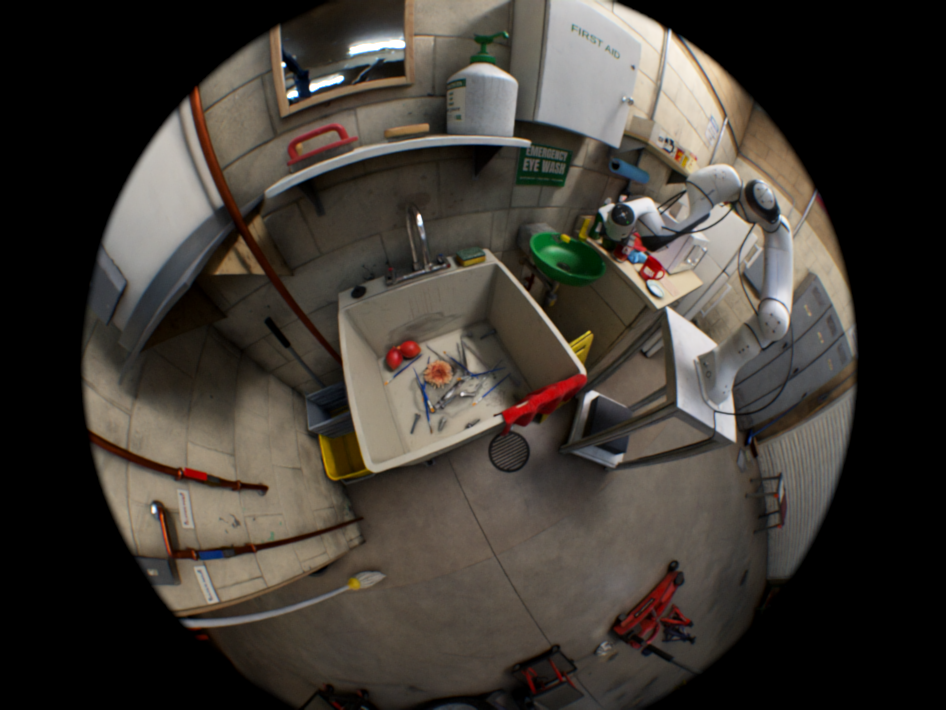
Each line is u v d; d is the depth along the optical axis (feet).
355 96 0.634
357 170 1.239
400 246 2.139
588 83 0.584
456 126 0.976
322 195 1.265
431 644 1.809
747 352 0.913
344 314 2.048
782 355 1.783
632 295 2.413
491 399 2.678
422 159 1.398
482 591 2.614
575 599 2.346
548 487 3.676
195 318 0.946
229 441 1.302
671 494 3.282
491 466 3.895
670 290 2.295
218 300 1.274
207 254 0.436
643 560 2.557
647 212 1.251
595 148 1.609
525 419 1.799
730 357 1.124
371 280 2.332
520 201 2.177
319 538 1.956
